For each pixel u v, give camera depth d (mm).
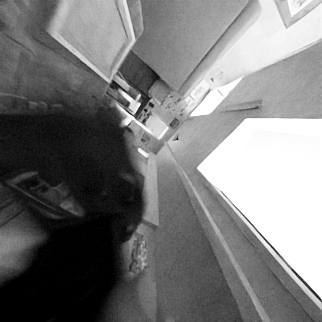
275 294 559
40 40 219
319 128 947
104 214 56
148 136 5988
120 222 57
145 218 1997
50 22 206
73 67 357
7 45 175
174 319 875
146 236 1820
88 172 64
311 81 1151
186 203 1859
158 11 650
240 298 608
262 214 1550
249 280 698
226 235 1049
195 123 4101
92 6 258
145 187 2945
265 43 1349
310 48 1424
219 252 910
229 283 709
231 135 1971
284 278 566
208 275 937
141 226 1947
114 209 57
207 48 737
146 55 872
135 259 1392
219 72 2515
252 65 1780
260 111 1667
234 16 575
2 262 665
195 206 1504
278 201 1369
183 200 1975
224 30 638
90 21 284
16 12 166
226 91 4219
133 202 61
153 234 1978
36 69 257
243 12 550
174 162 3160
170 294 1076
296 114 1127
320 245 881
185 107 5569
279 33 1146
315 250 904
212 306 752
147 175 3578
